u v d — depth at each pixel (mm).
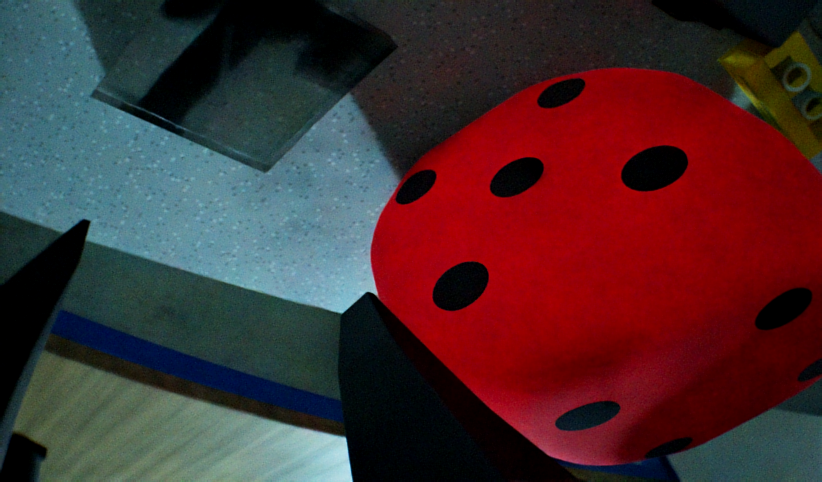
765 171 147
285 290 309
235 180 257
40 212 246
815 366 185
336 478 436
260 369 1725
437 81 241
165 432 352
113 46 200
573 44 238
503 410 171
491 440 94
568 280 154
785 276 141
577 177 174
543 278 158
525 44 234
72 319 311
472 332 165
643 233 147
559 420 167
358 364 117
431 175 225
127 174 243
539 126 202
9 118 209
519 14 224
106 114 220
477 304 167
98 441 351
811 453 864
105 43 198
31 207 243
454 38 228
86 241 1282
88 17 188
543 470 92
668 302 143
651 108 173
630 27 235
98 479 394
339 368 122
